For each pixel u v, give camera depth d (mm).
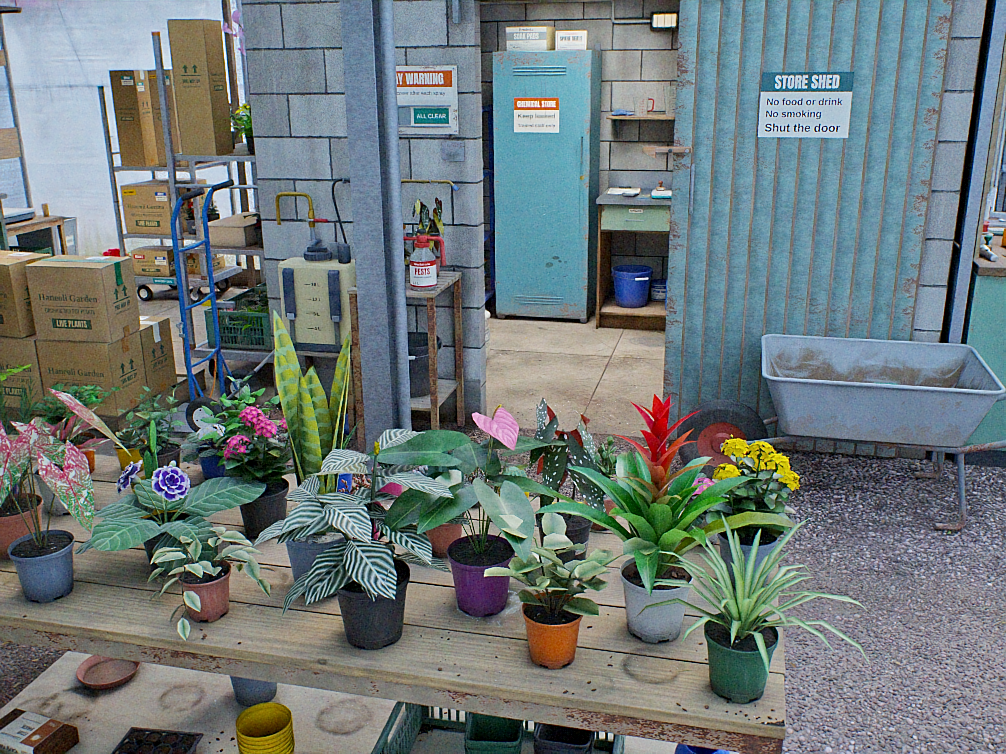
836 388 3589
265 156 4671
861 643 2998
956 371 4004
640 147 6659
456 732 2300
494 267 7086
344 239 4660
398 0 4288
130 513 1974
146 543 1943
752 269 4229
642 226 6254
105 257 4669
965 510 3669
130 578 1959
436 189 4514
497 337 6362
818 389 3610
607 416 4926
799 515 3842
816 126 3985
